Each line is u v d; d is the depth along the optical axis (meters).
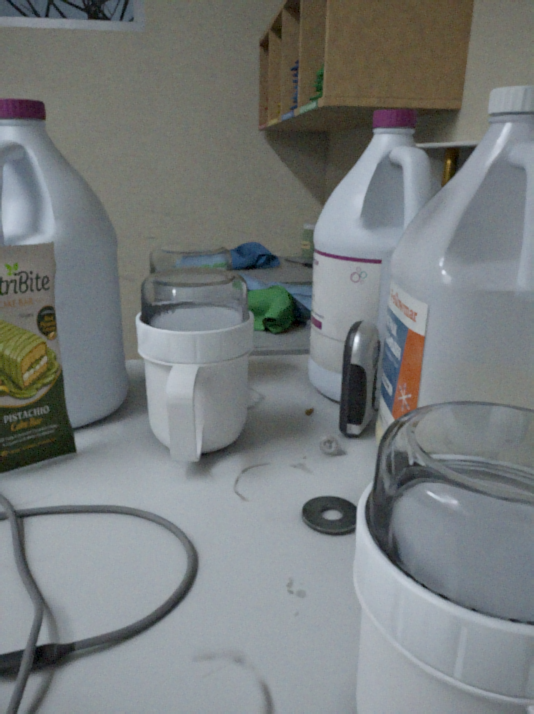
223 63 1.834
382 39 0.931
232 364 0.476
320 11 1.123
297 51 1.364
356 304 0.562
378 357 0.540
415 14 0.924
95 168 1.892
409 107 0.972
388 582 0.193
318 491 0.450
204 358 0.455
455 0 0.925
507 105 0.369
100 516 0.416
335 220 0.561
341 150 1.774
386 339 0.465
